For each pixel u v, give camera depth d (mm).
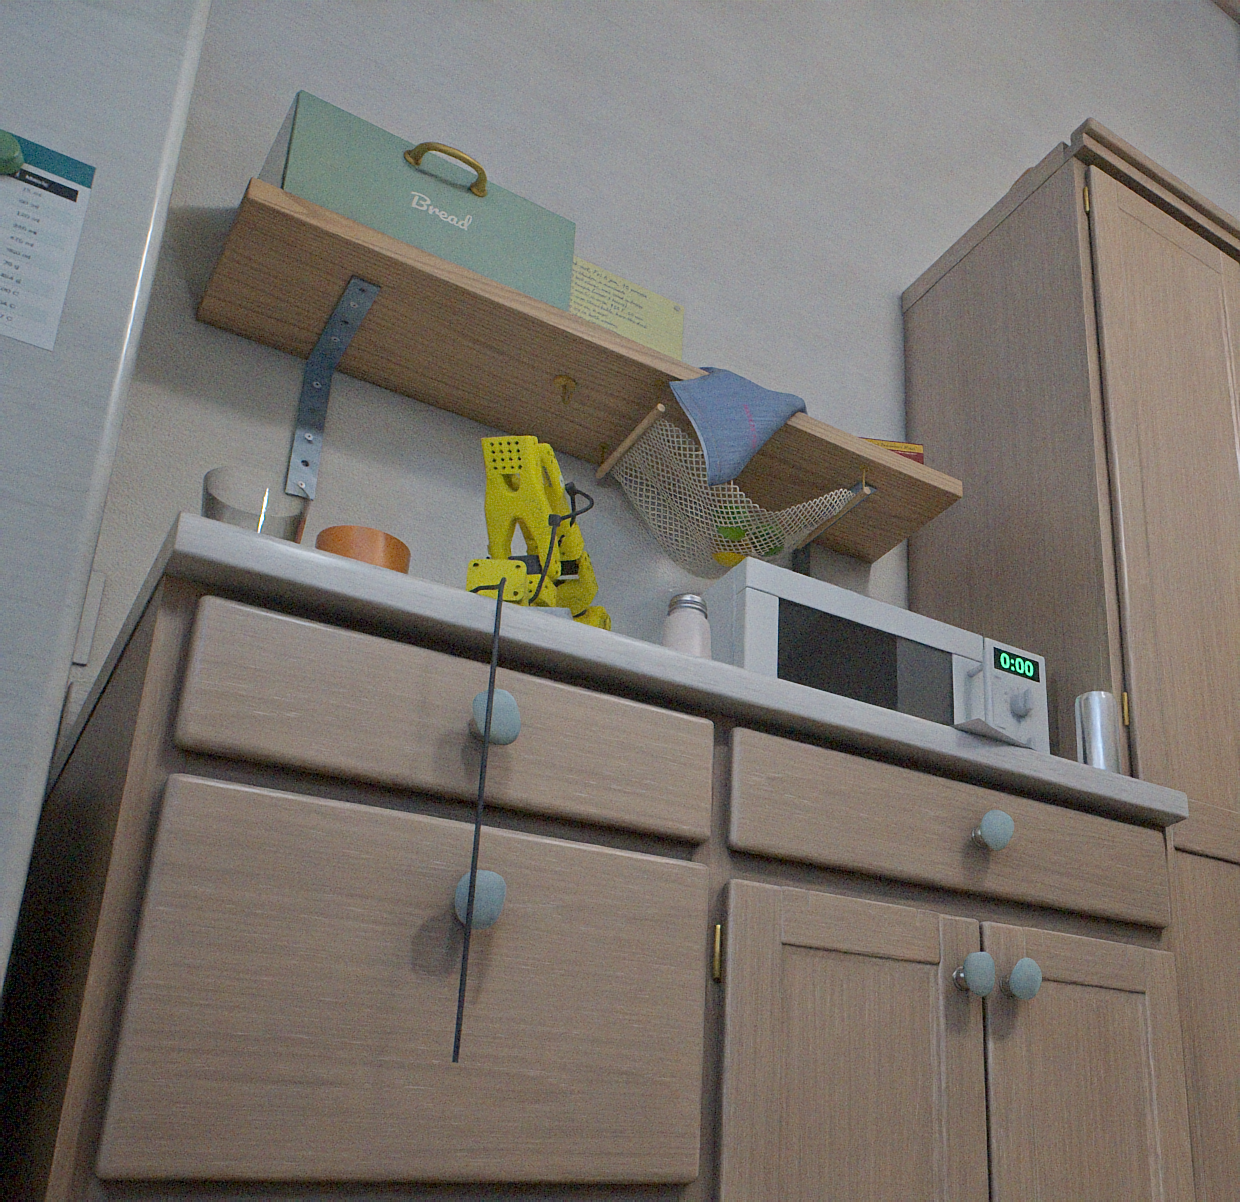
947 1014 1404
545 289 1783
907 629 1810
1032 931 1519
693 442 1871
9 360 859
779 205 2460
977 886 1484
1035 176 2334
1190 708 2024
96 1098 920
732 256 2346
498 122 2098
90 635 1519
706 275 2293
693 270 2277
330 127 1636
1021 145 3030
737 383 1899
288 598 1089
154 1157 915
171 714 1018
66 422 871
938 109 2863
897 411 2512
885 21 2828
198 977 963
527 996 1116
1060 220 2257
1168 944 1695
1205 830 1952
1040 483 2159
